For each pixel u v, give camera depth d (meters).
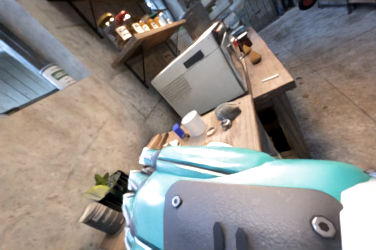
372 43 1.426
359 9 1.981
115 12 0.857
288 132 0.728
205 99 0.735
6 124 0.371
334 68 1.506
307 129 1.213
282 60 2.321
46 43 0.563
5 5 0.500
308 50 2.054
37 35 0.548
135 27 0.701
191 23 1.326
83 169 0.465
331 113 1.181
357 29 1.714
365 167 0.827
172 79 0.703
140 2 1.115
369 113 1.008
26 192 0.358
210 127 0.497
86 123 0.520
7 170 0.347
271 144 0.580
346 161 0.900
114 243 0.392
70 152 0.454
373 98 1.061
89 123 0.528
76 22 0.631
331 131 1.082
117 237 0.402
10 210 0.331
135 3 1.068
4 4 0.498
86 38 0.642
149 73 0.907
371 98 1.070
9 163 0.353
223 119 0.483
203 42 0.566
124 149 0.599
